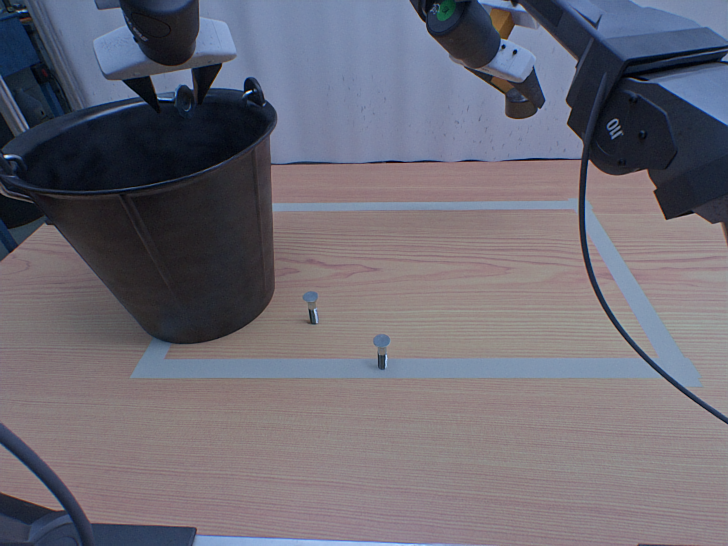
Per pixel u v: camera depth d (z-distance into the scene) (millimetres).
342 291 684
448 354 578
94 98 968
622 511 420
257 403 532
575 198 869
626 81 259
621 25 278
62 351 611
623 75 288
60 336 634
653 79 251
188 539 374
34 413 534
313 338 610
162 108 638
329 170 1012
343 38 871
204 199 462
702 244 737
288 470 465
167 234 467
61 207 438
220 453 484
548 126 967
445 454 472
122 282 520
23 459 145
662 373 331
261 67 913
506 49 510
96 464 480
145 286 519
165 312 557
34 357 604
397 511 429
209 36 398
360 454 476
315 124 992
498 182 933
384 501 437
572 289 665
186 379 564
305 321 636
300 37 880
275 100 957
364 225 826
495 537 408
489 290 671
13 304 693
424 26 855
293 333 619
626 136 266
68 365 591
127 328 641
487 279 691
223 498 446
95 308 677
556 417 500
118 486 460
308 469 465
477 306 645
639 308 628
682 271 686
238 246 536
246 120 617
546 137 983
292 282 706
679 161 240
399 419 507
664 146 245
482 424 497
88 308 678
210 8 850
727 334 584
